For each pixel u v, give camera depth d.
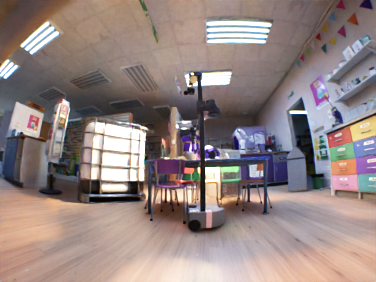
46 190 1.553
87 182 1.581
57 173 3.724
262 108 5.051
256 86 3.856
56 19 1.467
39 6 0.078
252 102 4.881
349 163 0.967
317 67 1.815
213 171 2.186
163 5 1.670
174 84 3.988
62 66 2.690
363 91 0.966
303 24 1.569
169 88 4.196
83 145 1.725
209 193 2.484
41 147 1.884
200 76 1.281
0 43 0.095
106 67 3.060
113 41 2.311
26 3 0.068
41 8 0.081
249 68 3.116
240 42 2.292
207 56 2.856
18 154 1.599
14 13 0.071
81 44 2.202
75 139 4.321
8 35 0.091
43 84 3.190
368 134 0.720
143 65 3.055
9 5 0.075
